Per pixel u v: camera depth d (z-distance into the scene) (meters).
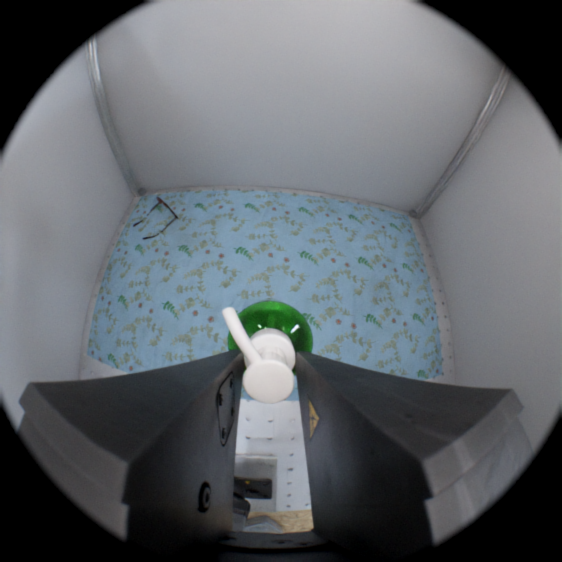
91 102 0.165
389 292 0.543
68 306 0.314
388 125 0.398
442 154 0.423
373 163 0.544
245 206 0.628
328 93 0.342
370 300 0.524
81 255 0.372
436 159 0.452
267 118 0.429
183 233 0.561
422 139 0.402
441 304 0.547
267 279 0.522
